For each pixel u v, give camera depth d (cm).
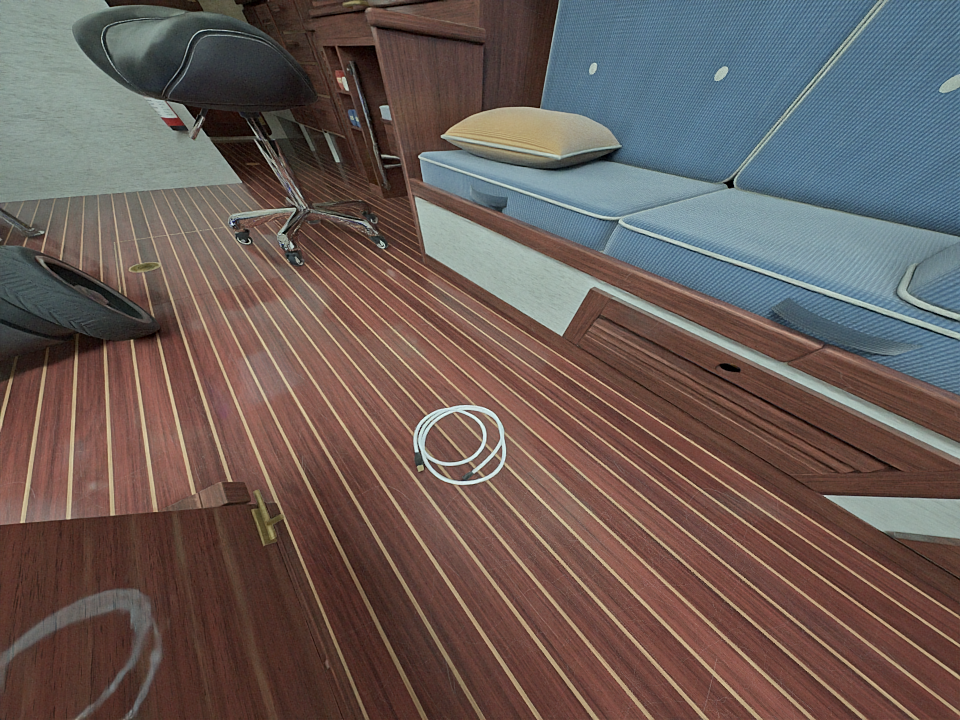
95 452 49.4
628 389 65.7
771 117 51.3
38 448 49.3
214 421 54.9
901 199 46.8
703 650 36.1
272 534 33.1
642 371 56.7
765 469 51.3
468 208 65.2
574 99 72.5
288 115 225.1
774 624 38.4
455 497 47.6
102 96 117.4
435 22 54.6
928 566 40.9
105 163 131.2
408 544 42.4
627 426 59.8
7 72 102.9
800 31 43.9
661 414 62.6
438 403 61.1
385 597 38.0
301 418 56.5
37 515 42.2
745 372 41.0
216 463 49.2
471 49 61.9
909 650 37.3
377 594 38.1
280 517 34.2
